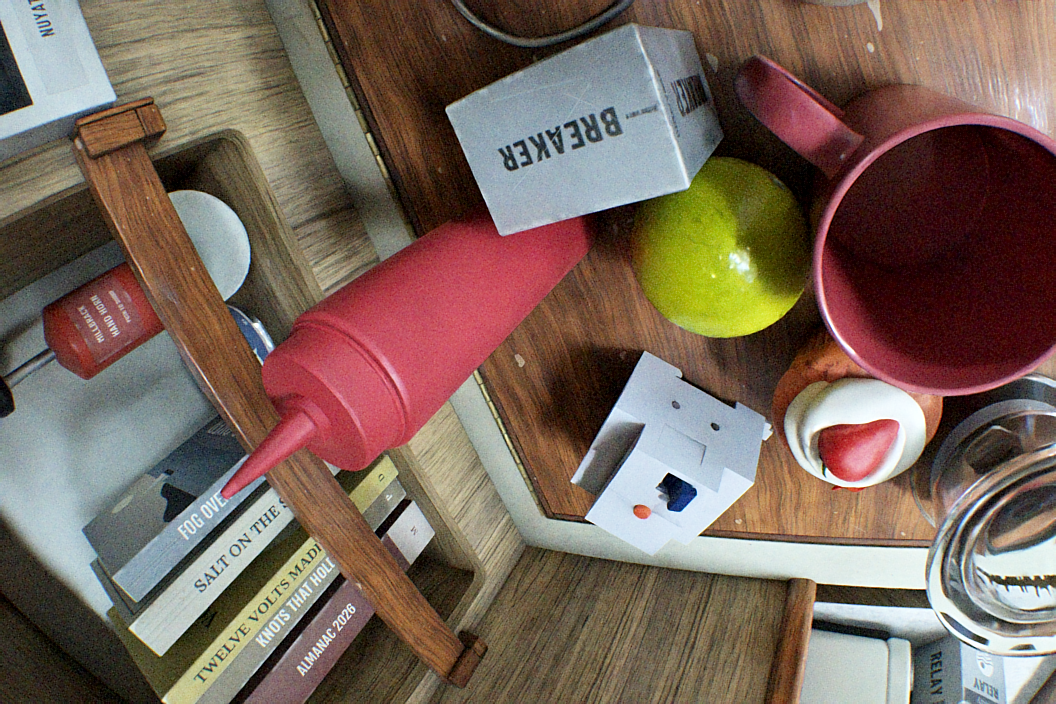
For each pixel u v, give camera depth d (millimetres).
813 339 210
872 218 181
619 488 249
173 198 257
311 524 268
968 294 144
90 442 351
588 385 317
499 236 187
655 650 329
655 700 295
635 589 384
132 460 381
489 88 144
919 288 166
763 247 155
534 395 345
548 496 405
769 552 324
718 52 178
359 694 345
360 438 134
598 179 146
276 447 128
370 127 284
